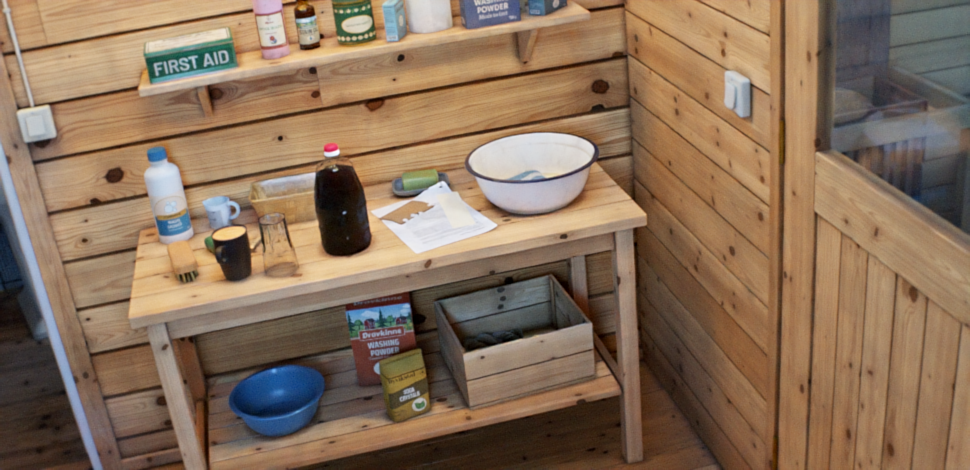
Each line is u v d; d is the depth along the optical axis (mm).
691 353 2844
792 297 2180
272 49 2536
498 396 2719
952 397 1683
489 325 2974
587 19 2634
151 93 2459
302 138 2763
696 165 2549
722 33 2254
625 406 2748
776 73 2036
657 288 3012
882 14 2986
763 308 2324
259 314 2420
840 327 2016
